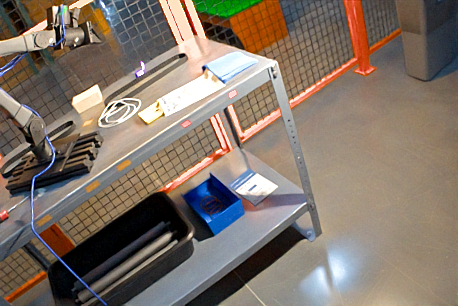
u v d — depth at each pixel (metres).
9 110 0.983
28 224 0.986
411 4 2.056
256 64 1.248
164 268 1.510
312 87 2.480
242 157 1.974
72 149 1.137
